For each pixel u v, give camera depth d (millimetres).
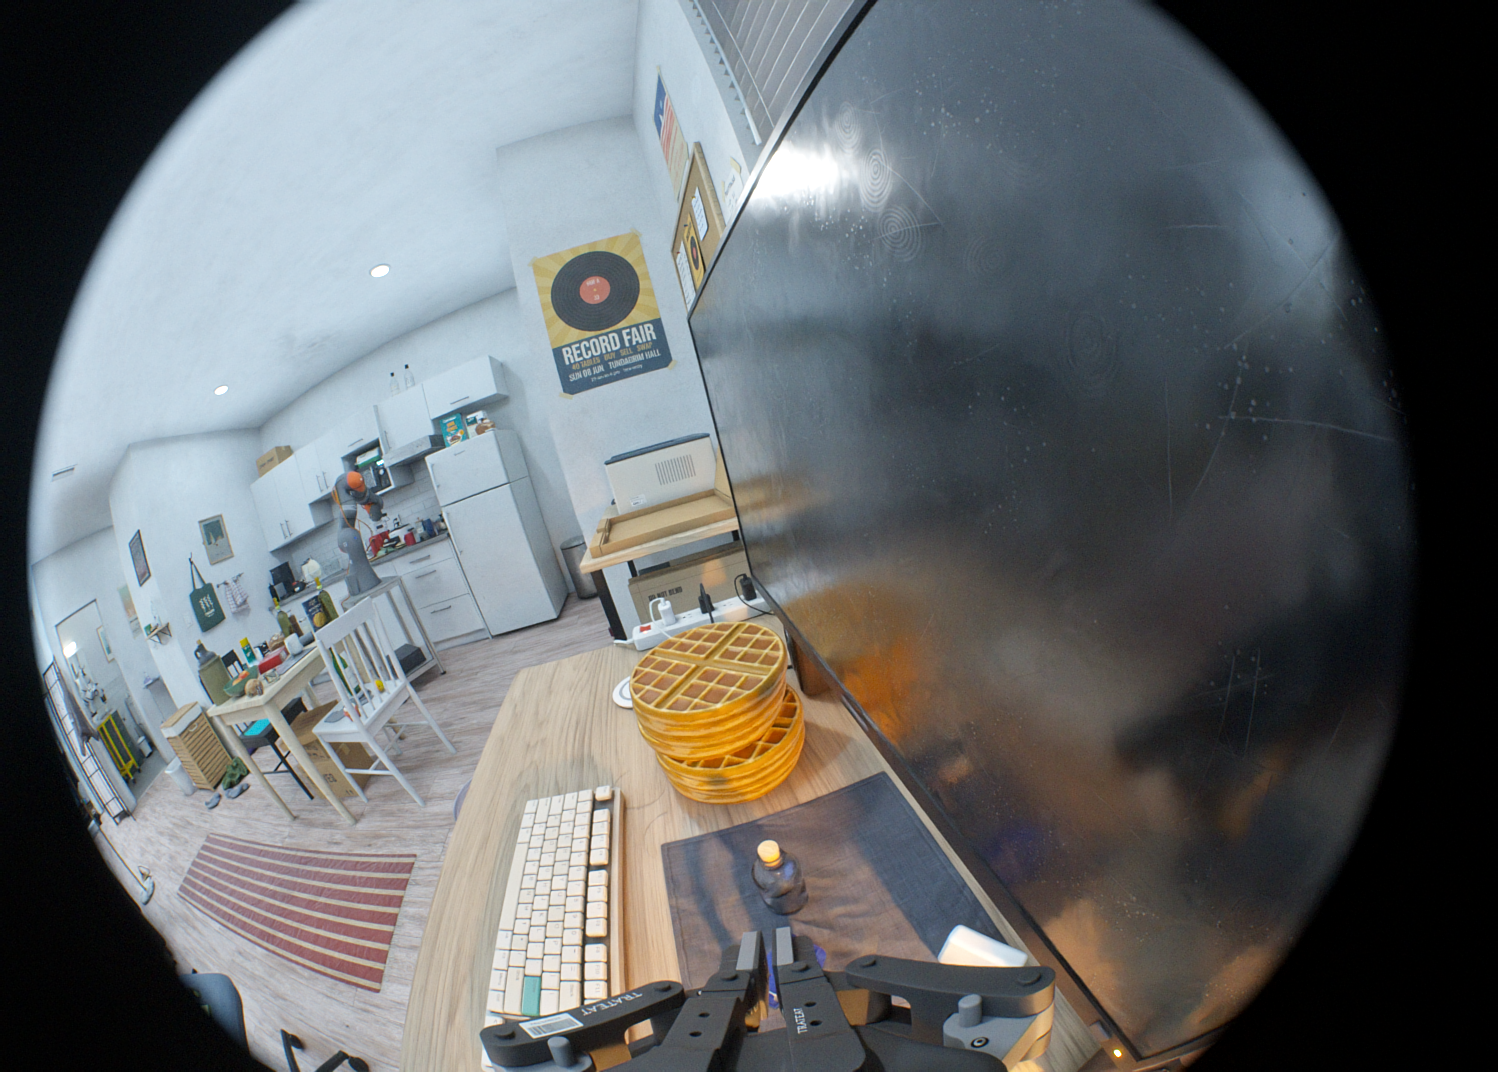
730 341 285
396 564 2690
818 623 284
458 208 1493
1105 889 56
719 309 284
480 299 2809
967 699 126
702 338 372
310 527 2641
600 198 1351
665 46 578
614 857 351
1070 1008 92
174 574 1277
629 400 1623
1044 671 87
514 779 509
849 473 174
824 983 67
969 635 119
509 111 941
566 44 663
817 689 559
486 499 2701
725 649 465
